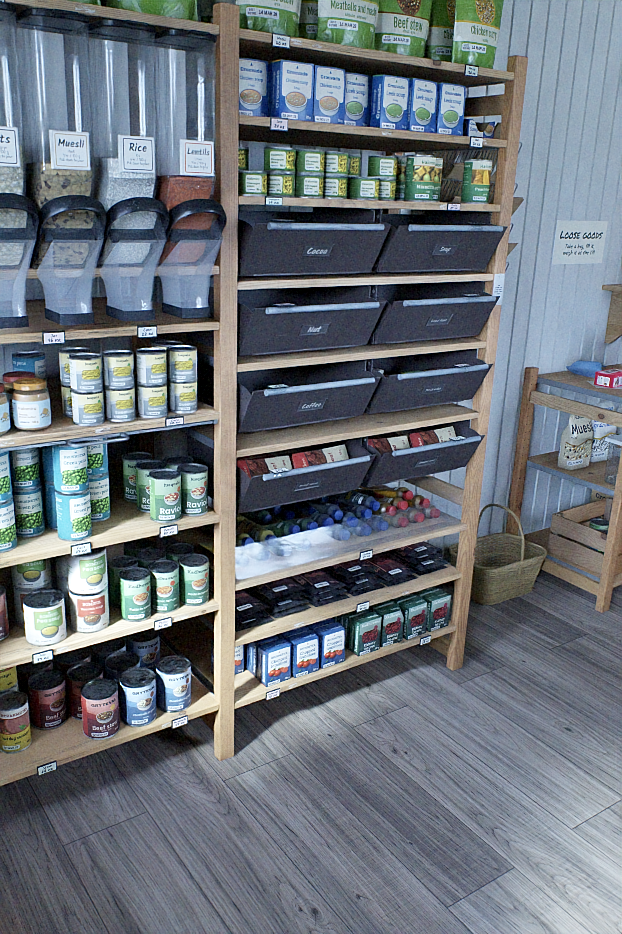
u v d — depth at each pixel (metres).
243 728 2.337
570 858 1.915
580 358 3.391
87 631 1.884
